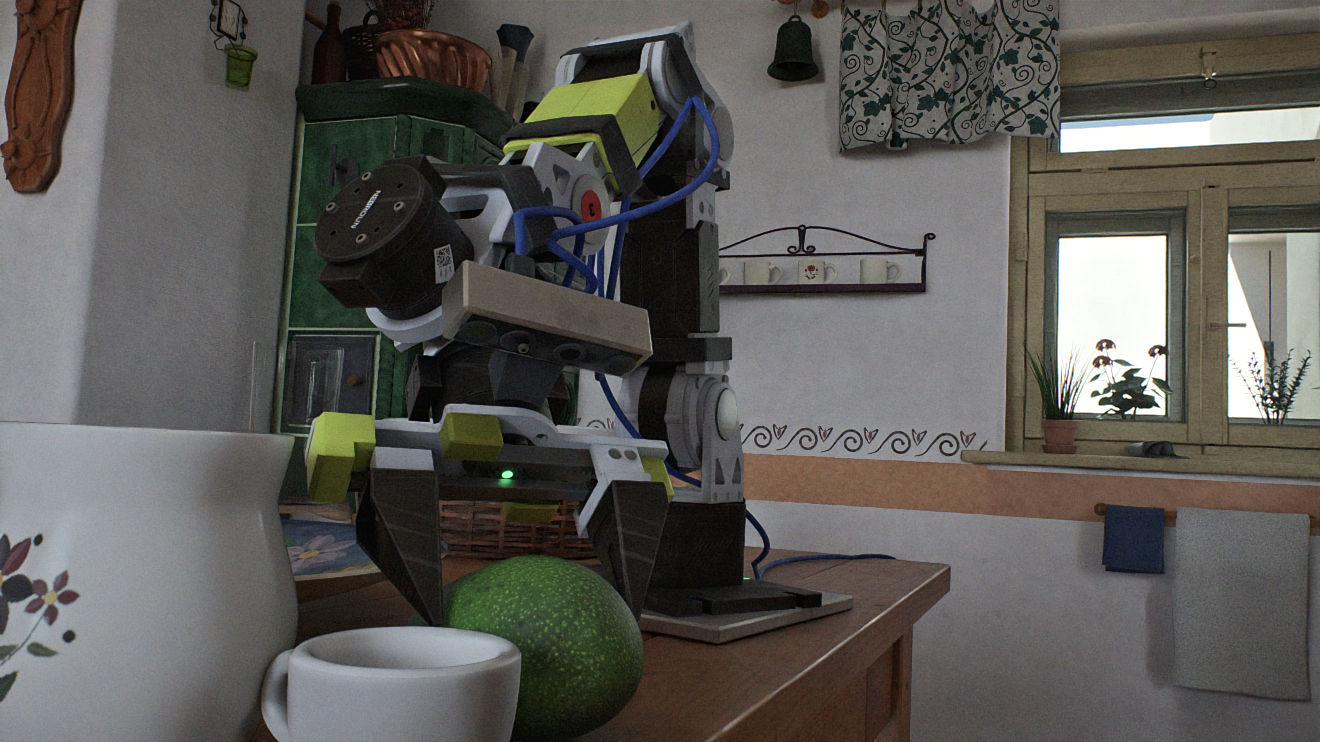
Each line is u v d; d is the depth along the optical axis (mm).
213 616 276
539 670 327
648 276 667
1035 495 2218
